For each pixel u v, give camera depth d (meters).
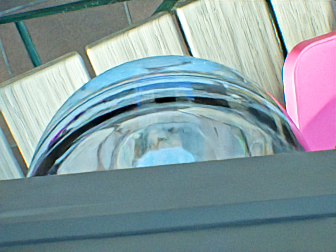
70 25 1.192
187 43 0.487
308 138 0.470
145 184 0.122
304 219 0.108
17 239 0.109
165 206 0.111
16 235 0.110
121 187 0.122
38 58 1.057
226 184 0.118
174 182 0.121
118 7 1.207
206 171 0.125
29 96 0.459
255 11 0.489
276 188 0.114
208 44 0.485
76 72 0.464
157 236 0.107
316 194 0.110
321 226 0.105
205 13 0.479
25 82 0.456
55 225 0.110
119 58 0.470
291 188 0.114
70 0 1.182
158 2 1.225
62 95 0.465
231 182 0.119
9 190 0.126
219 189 0.116
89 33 1.204
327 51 0.466
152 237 0.107
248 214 0.109
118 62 0.470
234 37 0.489
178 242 0.105
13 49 1.174
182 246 0.103
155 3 1.224
